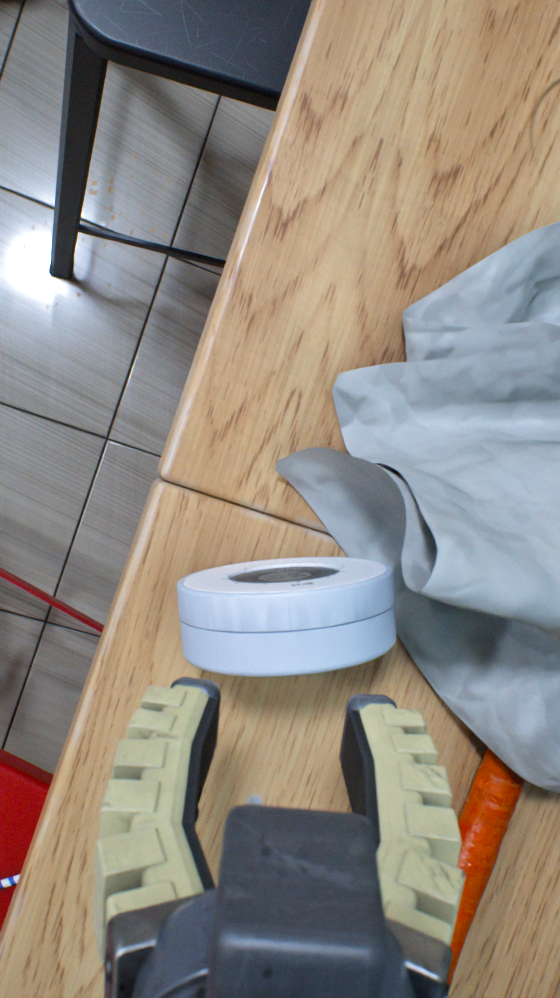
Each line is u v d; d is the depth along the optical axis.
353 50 0.315
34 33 1.134
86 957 0.322
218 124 1.198
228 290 0.312
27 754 1.215
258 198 0.312
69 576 1.206
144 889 0.143
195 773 0.177
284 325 0.318
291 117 0.312
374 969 0.097
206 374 0.313
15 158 1.141
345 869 0.108
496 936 0.362
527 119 0.333
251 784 0.331
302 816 0.117
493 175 0.332
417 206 0.326
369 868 0.109
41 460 1.183
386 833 0.164
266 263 0.314
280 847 0.111
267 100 0.583
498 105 0.330
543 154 0.336
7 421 1.168
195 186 1.198
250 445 0.319
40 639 1.207
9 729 1.208
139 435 1.211
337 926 0.099
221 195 1.208
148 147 1.179
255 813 0.117
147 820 0.160
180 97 1.183
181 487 0.317
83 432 1.193
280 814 0.117
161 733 0.187
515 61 0.330
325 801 0.339
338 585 0.252
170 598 0.317
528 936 0.366
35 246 1.156
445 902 0.148
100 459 1.204
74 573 1.207
